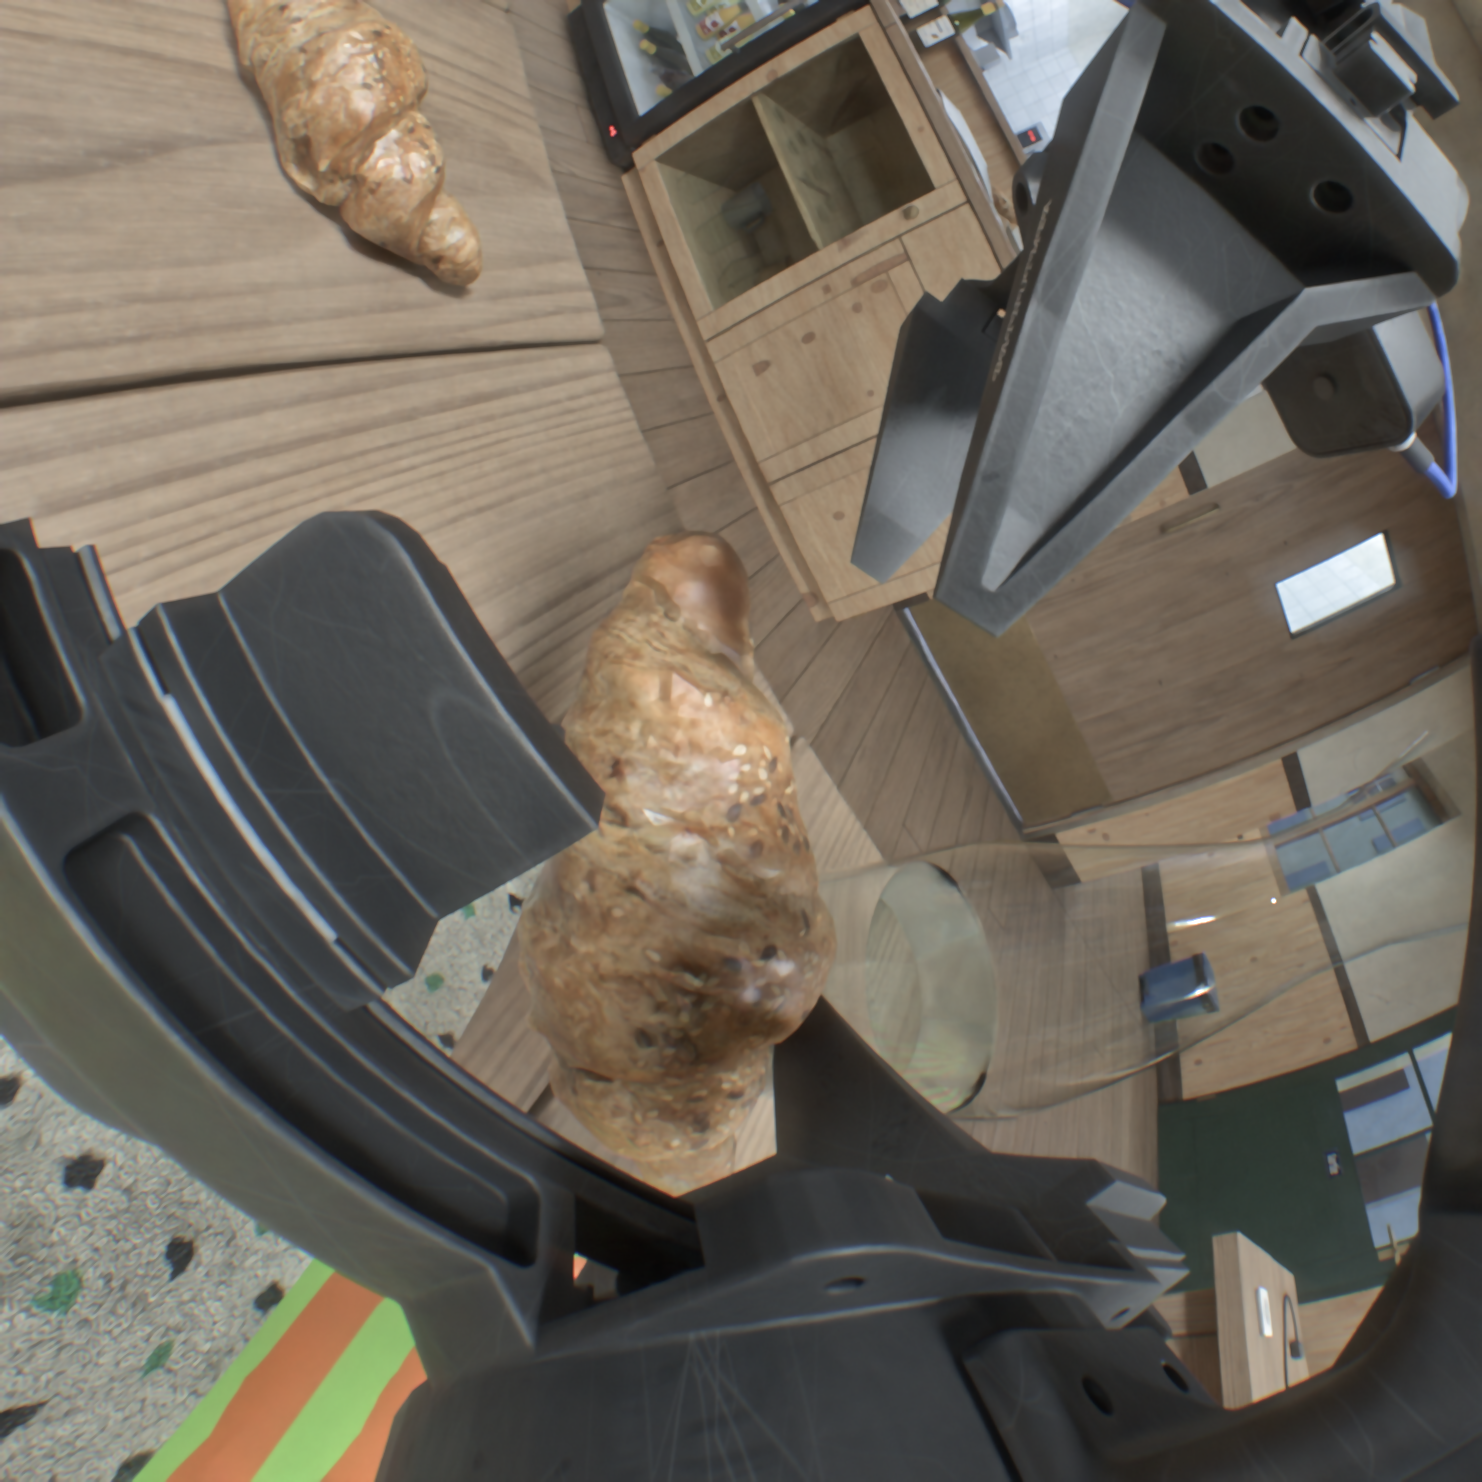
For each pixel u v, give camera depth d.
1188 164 0.088
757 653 1.404
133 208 0.067
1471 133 1.694
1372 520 1.980
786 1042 0.086
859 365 1.531
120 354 0.063
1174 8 0.068
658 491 0.269
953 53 1.967
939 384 0.177
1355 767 2.036
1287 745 2.116
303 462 0.116
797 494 1.592
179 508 0.074
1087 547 0.079
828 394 1.553
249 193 0.109
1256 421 1.961
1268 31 0.066
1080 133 0.076
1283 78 0.067
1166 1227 1.154
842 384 1.544
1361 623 2.026
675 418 1.501
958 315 0.185
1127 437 0.085
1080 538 0.079
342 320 0.140
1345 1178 1.036
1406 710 1.976
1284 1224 0.938
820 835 0.256
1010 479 0.077
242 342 0.103
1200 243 0.089
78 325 0.050
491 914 0.105
